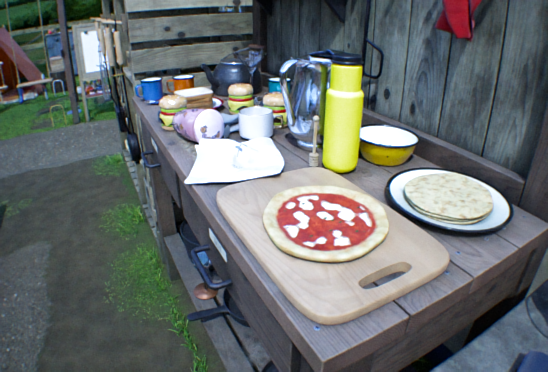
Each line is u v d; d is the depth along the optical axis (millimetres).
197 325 1496
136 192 2530
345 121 704
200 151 783
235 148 786
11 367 1211
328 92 706
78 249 1932
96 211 2296
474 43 683
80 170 2857
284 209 592
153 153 1208
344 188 642
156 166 1113
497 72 656
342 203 609
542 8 534
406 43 848
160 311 1558
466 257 515
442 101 799
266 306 522
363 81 1020
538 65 574
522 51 595
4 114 4522
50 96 5327
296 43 1281
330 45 1114
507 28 609
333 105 700
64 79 5521
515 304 698
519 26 585
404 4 819
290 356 482
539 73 576
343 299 425
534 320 489
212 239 716
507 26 608
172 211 1589
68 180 2695
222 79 1326
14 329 1386
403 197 658
